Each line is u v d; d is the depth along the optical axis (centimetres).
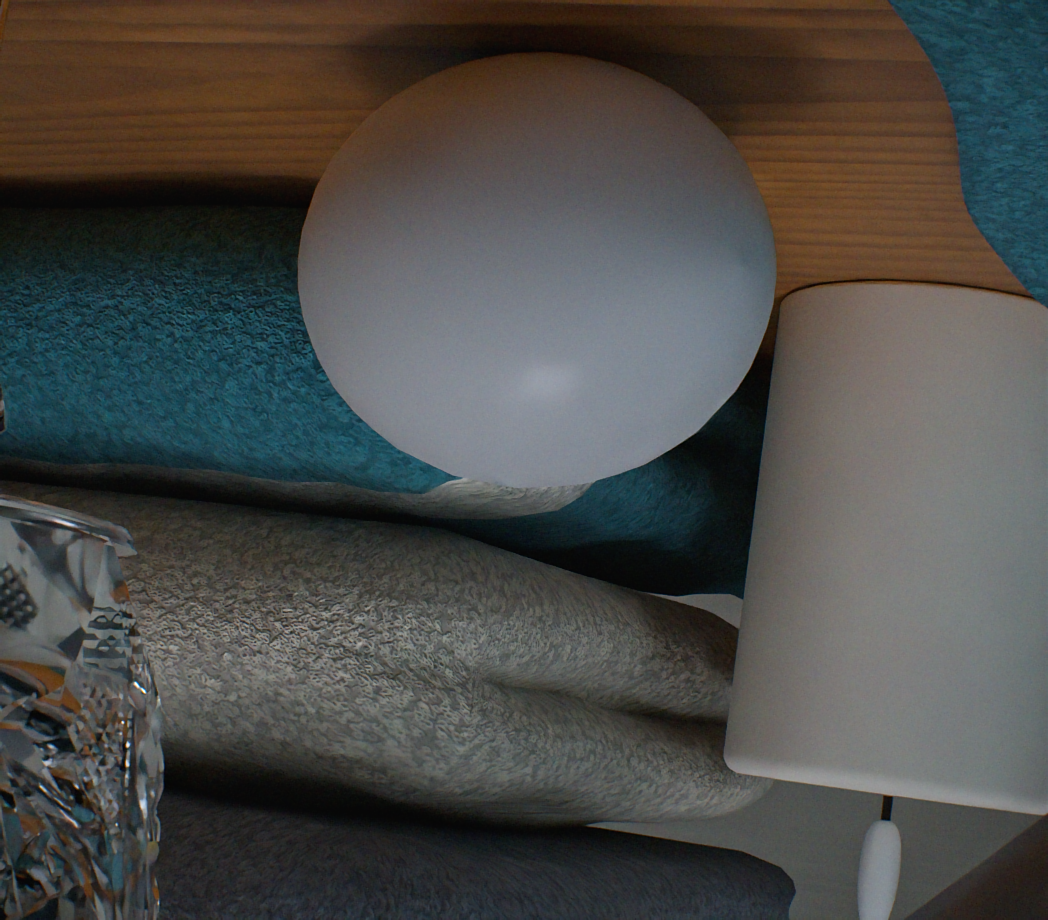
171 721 41.9
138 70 35.4
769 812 78.6
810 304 43.7
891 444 41.7
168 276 40.9
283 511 43.9
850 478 42.0
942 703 40.8
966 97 28.4
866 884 43.5
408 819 48.2
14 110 39.1
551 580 42.4
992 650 41.1
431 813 45.7
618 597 45.5
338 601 40.2
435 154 28.9
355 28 31.6
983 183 32.4
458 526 46.4
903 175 35.0
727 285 28.3
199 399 41.1
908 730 40.7
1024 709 41.3
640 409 28.9
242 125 37.9
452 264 28.3
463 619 40.0
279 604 40.5
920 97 30.9
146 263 41.2
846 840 77.2
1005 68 27.1
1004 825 75.0
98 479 46.2
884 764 40.7
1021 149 30.3
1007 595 41.3
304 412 40.2
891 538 41.4
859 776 40.8
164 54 34.3
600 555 49.6
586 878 43.9
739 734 43.2
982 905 6.8
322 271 30.3
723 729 50.1
